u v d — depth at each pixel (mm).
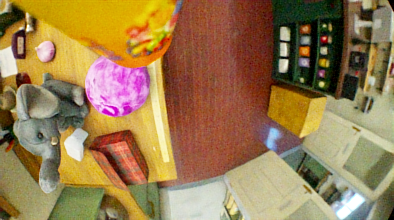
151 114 394
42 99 172
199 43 1166
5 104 175
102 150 326
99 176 440
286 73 1349
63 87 245
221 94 1425
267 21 1196
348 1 349
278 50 1260
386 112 733
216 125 1566
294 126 1206
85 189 505
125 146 338
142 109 381
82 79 300
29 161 290
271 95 1543
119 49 53
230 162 1908
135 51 62
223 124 1586
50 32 212
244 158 1960
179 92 1311
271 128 1855
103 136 368
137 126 398
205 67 1271
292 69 1243
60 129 275
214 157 1775
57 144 186
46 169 137
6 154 188
